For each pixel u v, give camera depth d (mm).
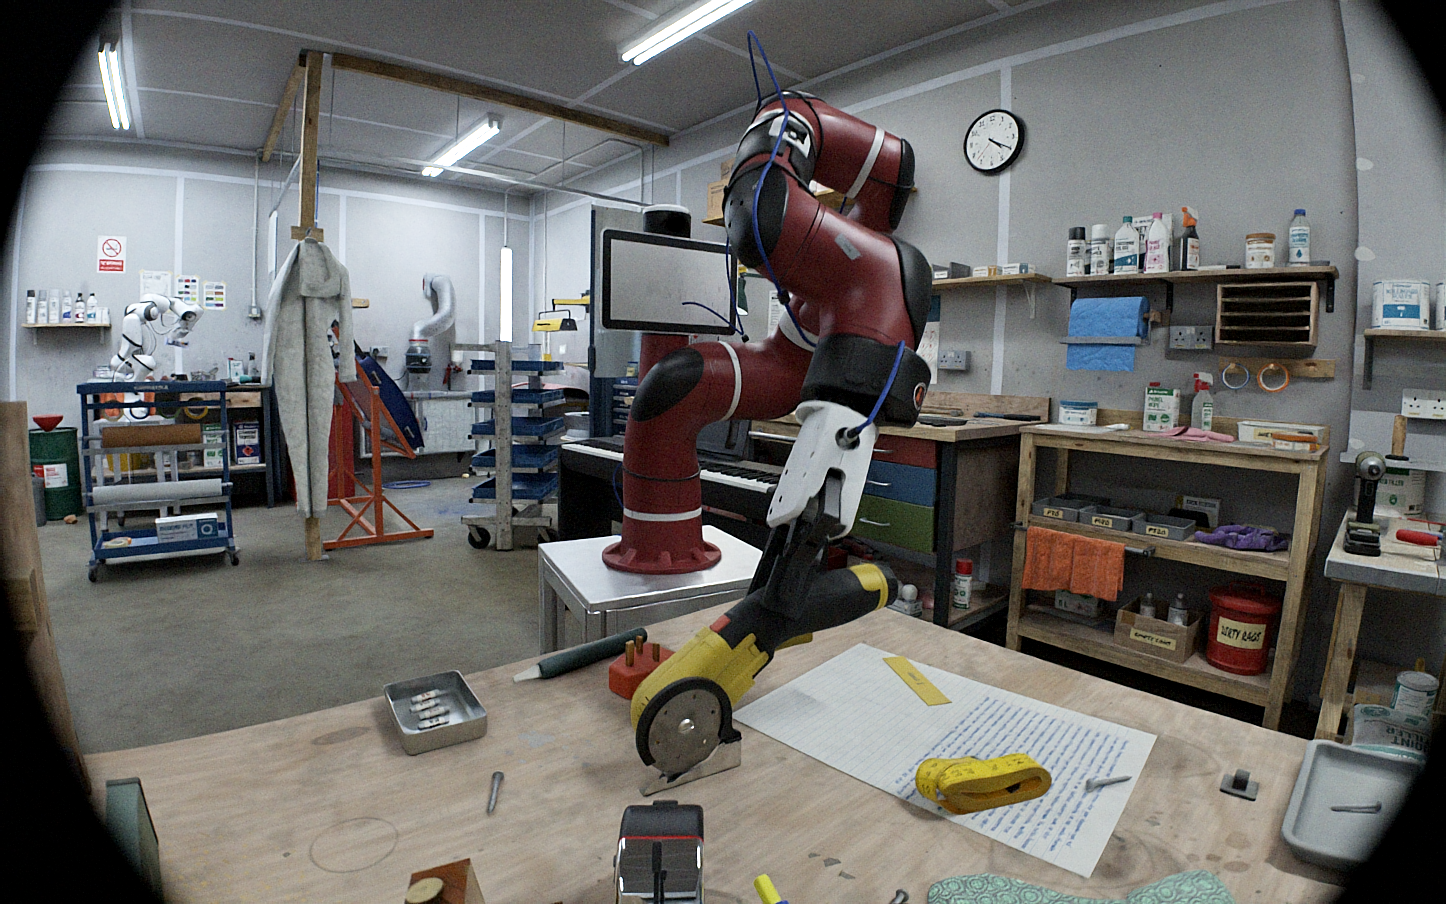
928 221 3095
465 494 5232
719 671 474
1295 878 332
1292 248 1967
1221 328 2078
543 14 2902
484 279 6052
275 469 4611
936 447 2304
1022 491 2408
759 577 546
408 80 3433
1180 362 2321
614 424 4562
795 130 716
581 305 5498
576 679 614
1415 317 1595
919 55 3078
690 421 1050
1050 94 2622
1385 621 1783
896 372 521
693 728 460
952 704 581
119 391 2798
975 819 421
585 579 1031
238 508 4403
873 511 2508
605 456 2545
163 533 3102
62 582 2662
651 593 979
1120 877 359
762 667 496
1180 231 2293
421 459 5806
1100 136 2485
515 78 3619
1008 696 594
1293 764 457
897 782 465
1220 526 2223
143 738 1610
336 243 5188
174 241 4408
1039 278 2591
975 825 415
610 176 5215
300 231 3182
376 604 2817
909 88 3131
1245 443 1967
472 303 5998
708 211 3923
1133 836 396
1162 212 2336
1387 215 1745
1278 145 2027
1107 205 2486
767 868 378
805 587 500
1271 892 326
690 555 1114
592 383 4444
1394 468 1610
